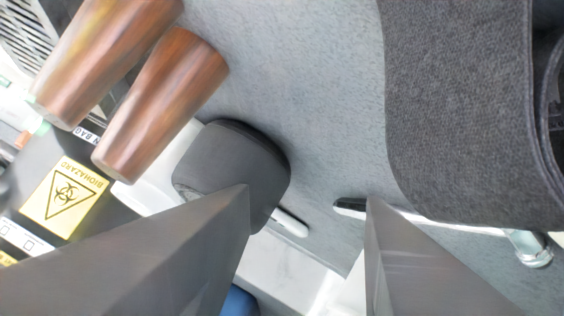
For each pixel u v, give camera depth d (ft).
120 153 1.231
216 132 1.527
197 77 1.290
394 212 0.300
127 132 1.241
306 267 3.719
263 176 1.504
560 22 0.750
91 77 1.114
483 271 1.568
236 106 1.518
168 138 1.288
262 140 1.521
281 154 1.550
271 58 1.215
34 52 1.628
